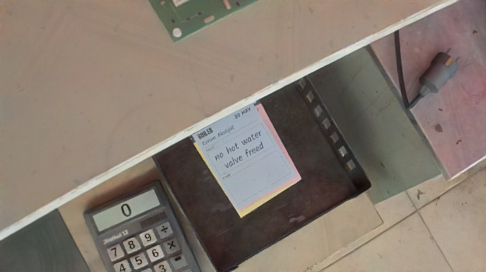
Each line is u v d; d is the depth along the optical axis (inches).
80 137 14.41
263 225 34.74
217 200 34.42
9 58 14.34
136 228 32.43
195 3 15.66
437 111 32.38
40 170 14.01
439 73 31.42
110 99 14.78
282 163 35.58
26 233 31.48
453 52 33.37
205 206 34.19
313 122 36.70
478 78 33.41
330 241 35.61
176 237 32.85
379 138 38.21
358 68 35.68
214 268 31.31
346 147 34.60
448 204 69.76
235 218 34.45
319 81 42.50
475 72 33.44
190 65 15.45
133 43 15.21
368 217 36.45
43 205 13.86
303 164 36.03
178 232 32.93
